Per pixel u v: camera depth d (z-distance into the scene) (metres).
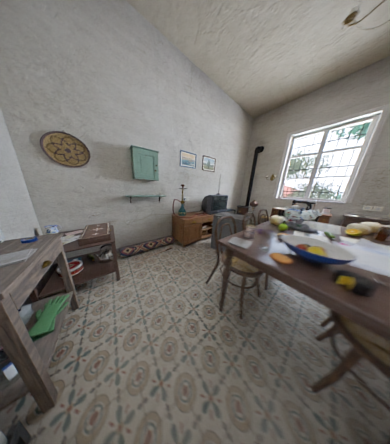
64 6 1.025
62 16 1.030
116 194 1.601
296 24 1.366
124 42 1.305
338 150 2.145
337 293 0.431
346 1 1.190
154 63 1.519
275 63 1.787
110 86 1.318
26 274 0.468
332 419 0.539
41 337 0.639
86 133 1.289
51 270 1.309
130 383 0.617
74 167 1.293
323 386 0.575
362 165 1.898
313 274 0.528
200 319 0.935
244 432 0.502
